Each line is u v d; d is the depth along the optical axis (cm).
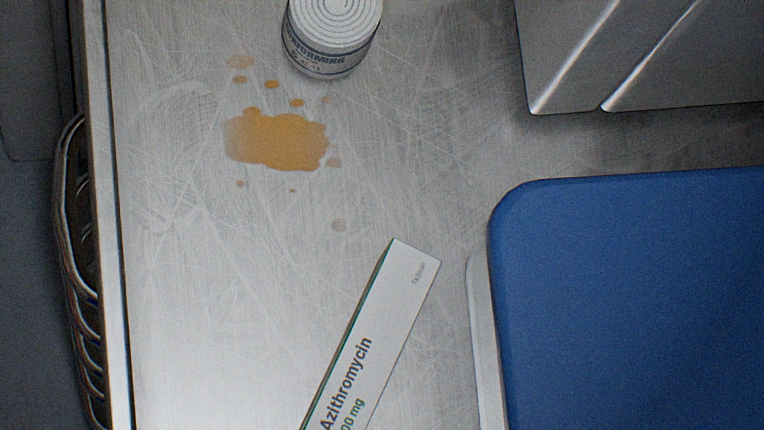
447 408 79.9
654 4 68.3
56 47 141.8
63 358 168.6
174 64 83.4
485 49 84.6
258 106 83.1
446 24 84.8
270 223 81.7
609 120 84.1
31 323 169.3
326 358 80.2
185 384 79.4
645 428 72.0
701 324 73.4
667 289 73.7
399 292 76.5
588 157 83.5
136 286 80.4
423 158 83.0
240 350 80.0
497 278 73.4
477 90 84.0
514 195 74.3
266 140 82.6
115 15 83.8
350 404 75.1
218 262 81.0
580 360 72.6
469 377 80.4
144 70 83.2
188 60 83.5
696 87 79.8
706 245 74.3
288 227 81.7
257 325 80.4
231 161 82.3
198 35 83.8
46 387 167.8
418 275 76.8
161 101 82.8
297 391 79.7
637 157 83.7
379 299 76.4
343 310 80.8
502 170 83.1
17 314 169.4
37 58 139.8
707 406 72.5
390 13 84.8
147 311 80.2
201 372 79.6
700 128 84.3
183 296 80.5
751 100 82.8
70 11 131.1
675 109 84.5
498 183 82.9
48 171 173.3
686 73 77.4
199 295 80.5
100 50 82.0
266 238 81.5
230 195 81.9
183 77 83.2
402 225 82.1
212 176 82.1
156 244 81.0
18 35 134.2
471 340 80.8
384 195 82.4
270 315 80.5
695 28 71.4
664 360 72.8
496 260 73.6
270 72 83.6
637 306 73.4
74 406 167.5
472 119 83.6
